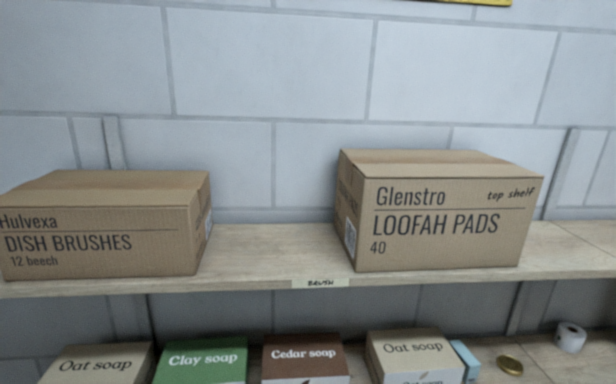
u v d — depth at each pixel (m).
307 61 0.666
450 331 0.970
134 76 0.641
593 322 1.023
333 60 0.670
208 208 0.674
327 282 0.578
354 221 0.591
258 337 0.901
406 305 0.917
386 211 0.552
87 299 0.802
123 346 0.768
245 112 0.687
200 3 0.610
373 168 0.566
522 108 0.751
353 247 0.601
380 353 0.779
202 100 0.670
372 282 0.589
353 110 0.710
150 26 0.614
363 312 0.910
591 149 0.807
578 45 0.714
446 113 0.735
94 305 0.810
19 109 0.639
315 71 0.674
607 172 0.836
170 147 0.696
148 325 0.834
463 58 0.697
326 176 0.757
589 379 0.850
